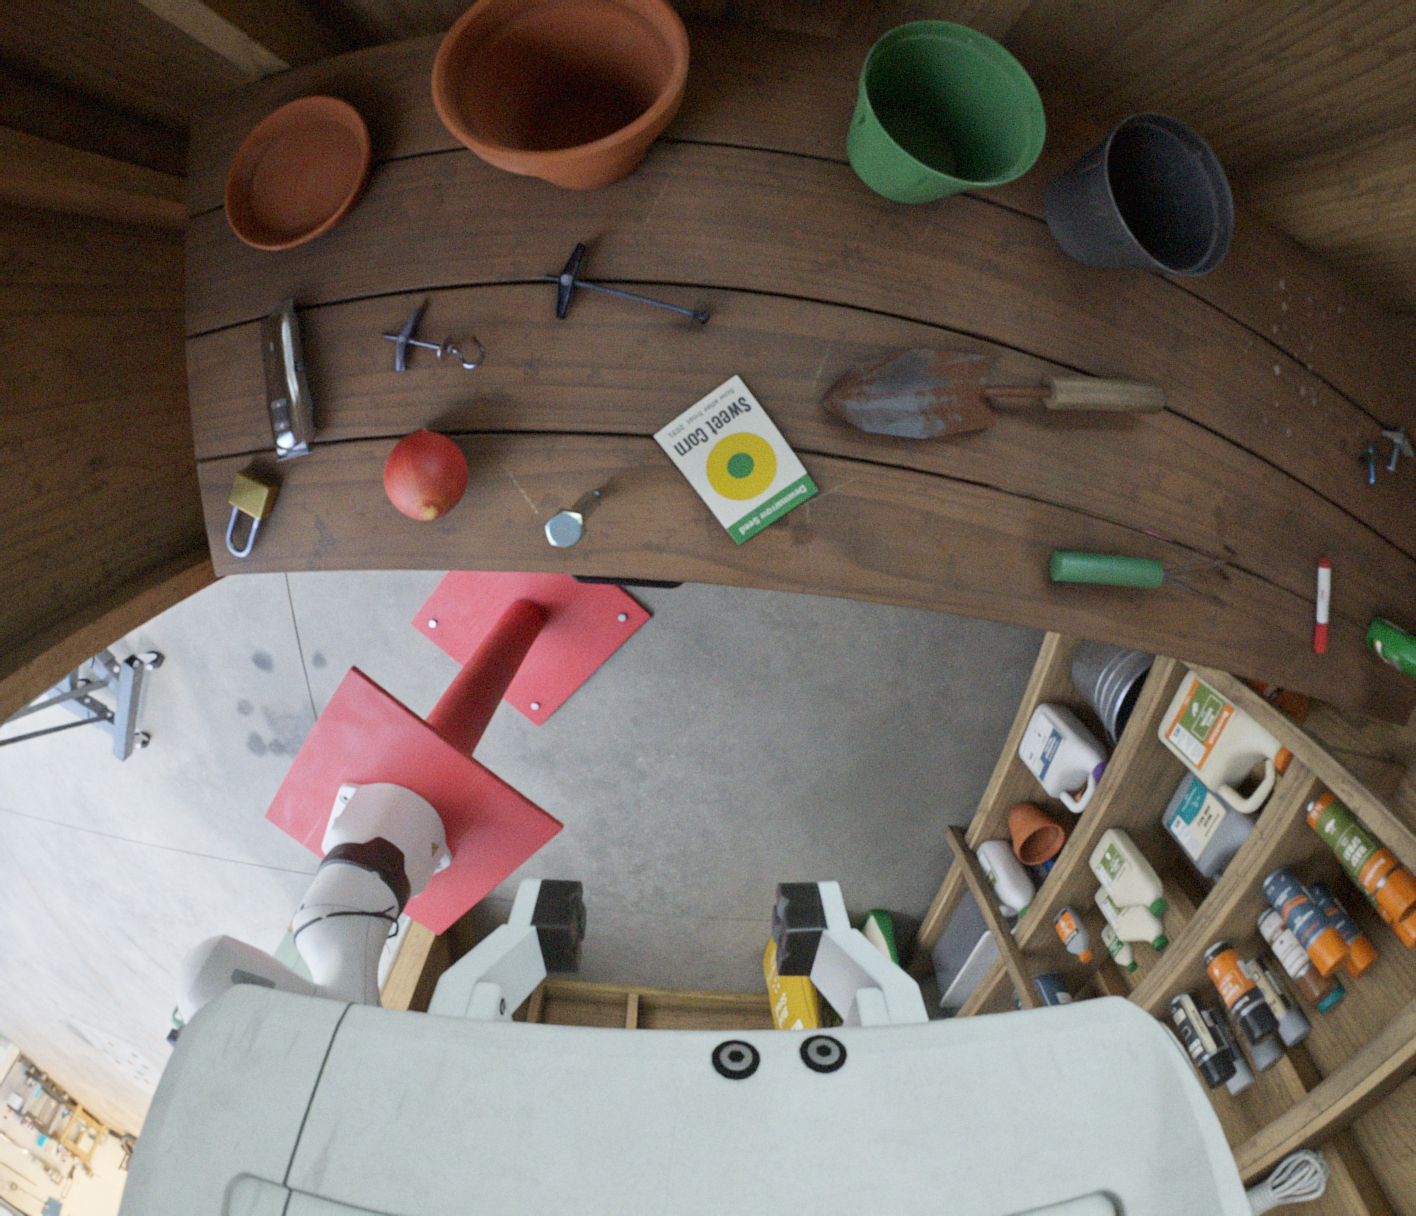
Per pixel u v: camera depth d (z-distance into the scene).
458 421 0.447
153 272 0.453
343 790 0.745
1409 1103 0.422
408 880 0.692
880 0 0.229
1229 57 0.140
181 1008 0.429
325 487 0.477
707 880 1.947
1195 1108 0.066
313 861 2.006
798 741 1.636
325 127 0.276
